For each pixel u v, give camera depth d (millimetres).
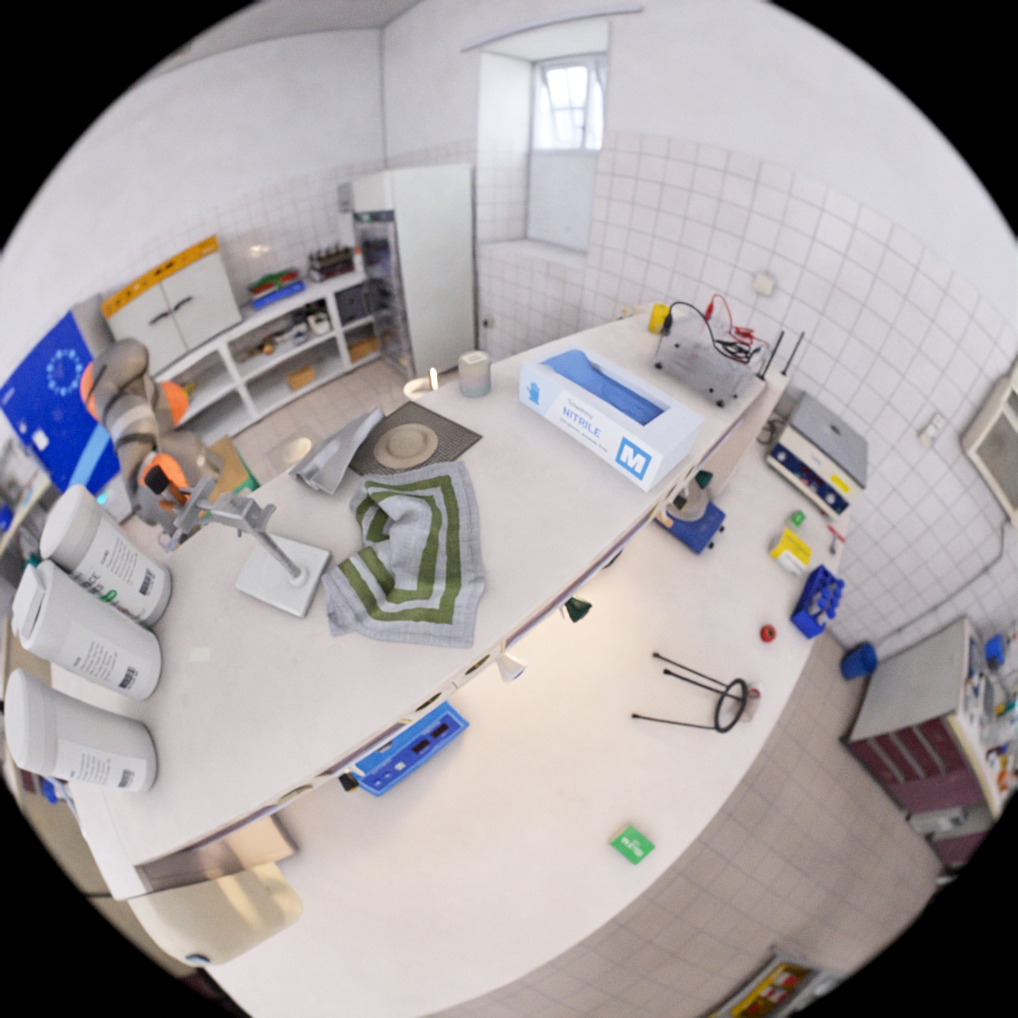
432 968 266
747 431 774
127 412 449
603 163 1160
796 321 1035
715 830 1010
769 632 750
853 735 1059
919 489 837
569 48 752
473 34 694
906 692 855
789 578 847
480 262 2310
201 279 1480
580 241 2080
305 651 295
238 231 1771
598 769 587
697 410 541
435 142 1683
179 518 221
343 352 2802
